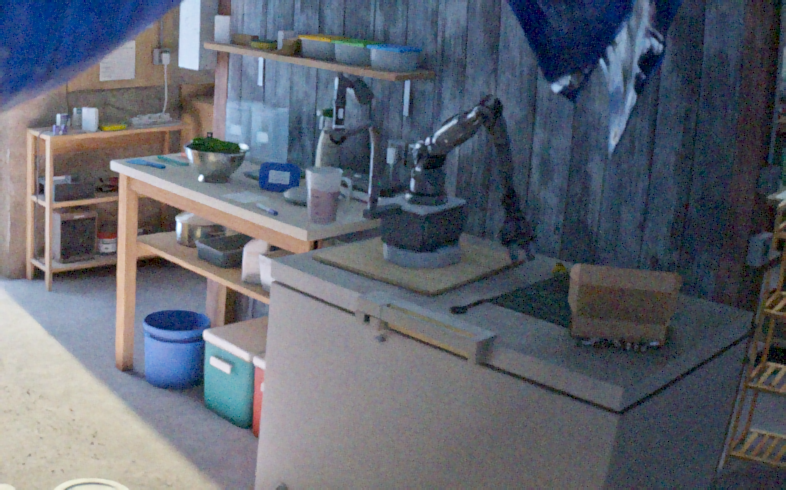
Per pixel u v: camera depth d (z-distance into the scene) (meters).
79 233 5.639
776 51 2.561
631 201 2.959
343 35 4.088
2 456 3.605
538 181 3.285
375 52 3.725
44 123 5.655
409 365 2.708
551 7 1.077
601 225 3.057
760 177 2.568
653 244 2.882
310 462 3.048
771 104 2.572
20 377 4.337
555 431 2.269
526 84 3.328
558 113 3.215
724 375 2.418
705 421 2.397
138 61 5.881
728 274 2.630
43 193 5.625
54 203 5.440
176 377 4.237
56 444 3.722
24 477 3.453
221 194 3.847
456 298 2.797
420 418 2.664
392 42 3.863
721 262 2.655
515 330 2.524
